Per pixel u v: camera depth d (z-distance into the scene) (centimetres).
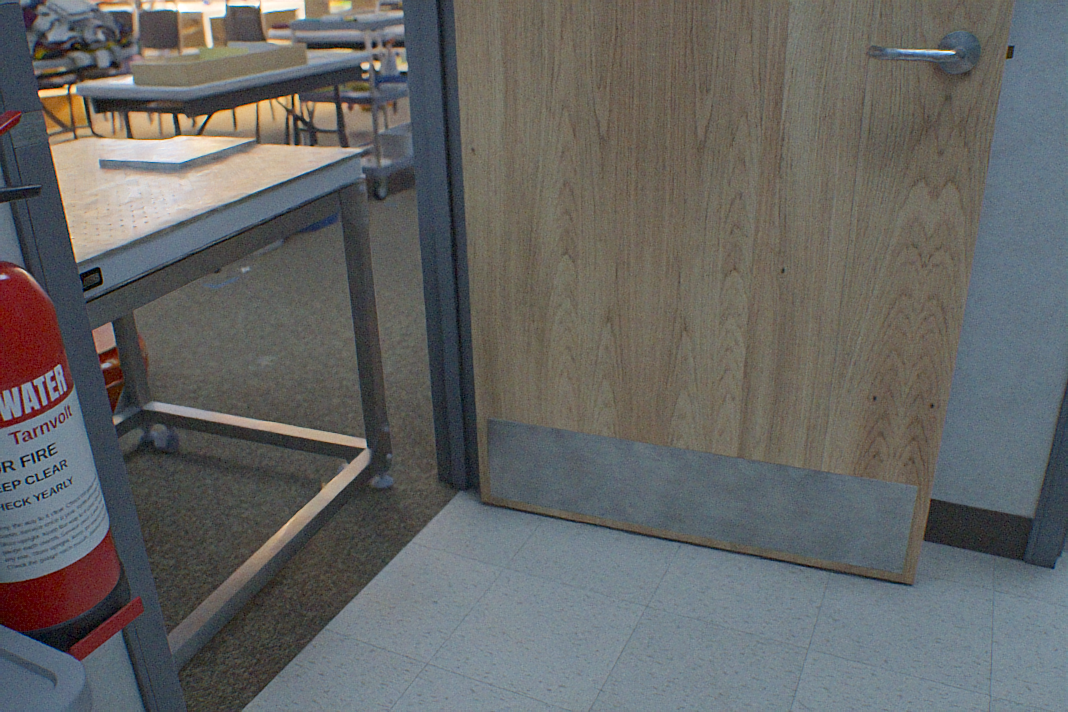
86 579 90.2
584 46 159.1
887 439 167.1
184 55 357.4
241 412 253.9
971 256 149.3
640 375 180.6
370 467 204.8
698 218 163.9
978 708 148.3
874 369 162.9
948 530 188.4
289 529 181.6
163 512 208.6
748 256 163.2
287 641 168.2
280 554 175.6
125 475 113.1
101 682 115.8
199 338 304.3
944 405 160.7
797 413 171.6
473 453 210.6
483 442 201.3
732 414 176.6
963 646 161.8
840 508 175.9
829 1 142.1
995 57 136.7
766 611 172.6
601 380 184.3
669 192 163.9
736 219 161.4
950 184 146.2
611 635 167.8
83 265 121.9
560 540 195.4
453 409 206.3
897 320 157.9
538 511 203.3
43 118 95.1
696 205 163.1
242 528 202.1
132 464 228.9
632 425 185.8
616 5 154.4
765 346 168.7
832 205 154.4
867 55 143.2
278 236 162.7
